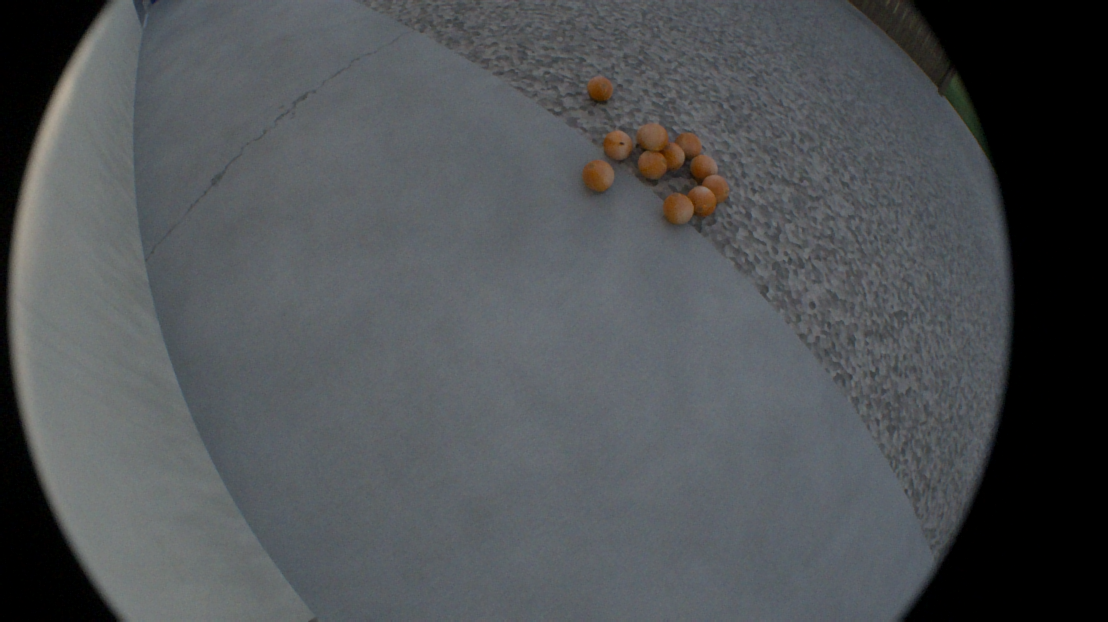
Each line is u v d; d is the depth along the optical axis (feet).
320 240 3.083
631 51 4.298
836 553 2.101
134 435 1.531
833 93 4.633
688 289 3.008
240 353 2.686
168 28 5.736
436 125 3.602
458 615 2.063
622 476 2.464
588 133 3.616
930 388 2.655
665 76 4.118
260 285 2.913
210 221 3.161
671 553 2.243
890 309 3.026
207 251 3.030
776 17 5.737
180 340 2.689
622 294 2.971
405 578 2.151
